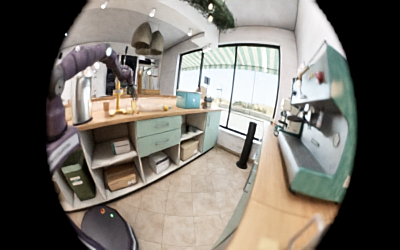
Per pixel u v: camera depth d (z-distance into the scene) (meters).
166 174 1.313
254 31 1.393
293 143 0.365
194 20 1.269
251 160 1.925
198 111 1.457
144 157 1.437
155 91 1.320
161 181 1.210
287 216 0.118
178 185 1.216
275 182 0.249
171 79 3.404
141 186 0.935
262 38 1.335
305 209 0.102
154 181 1.145
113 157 0.684
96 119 0.494
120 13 0.763
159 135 1.016
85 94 0.338
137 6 0.610
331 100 0.073
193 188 1.212
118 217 0.386
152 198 0.919
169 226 0.665
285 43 1.035
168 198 0.987
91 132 0.628
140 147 0.848
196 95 1.491
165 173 1.241
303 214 0.092
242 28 1.541
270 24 1.055
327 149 0.131
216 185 1.308
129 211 0.640
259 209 0.167
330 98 0.073
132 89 0.727
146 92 1.205
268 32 1.199
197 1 0.684
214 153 2.157
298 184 0.151
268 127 1.112
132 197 0.818
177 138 1.256
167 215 0.777
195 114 1.861
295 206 0.133
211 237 0.612
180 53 2.997
